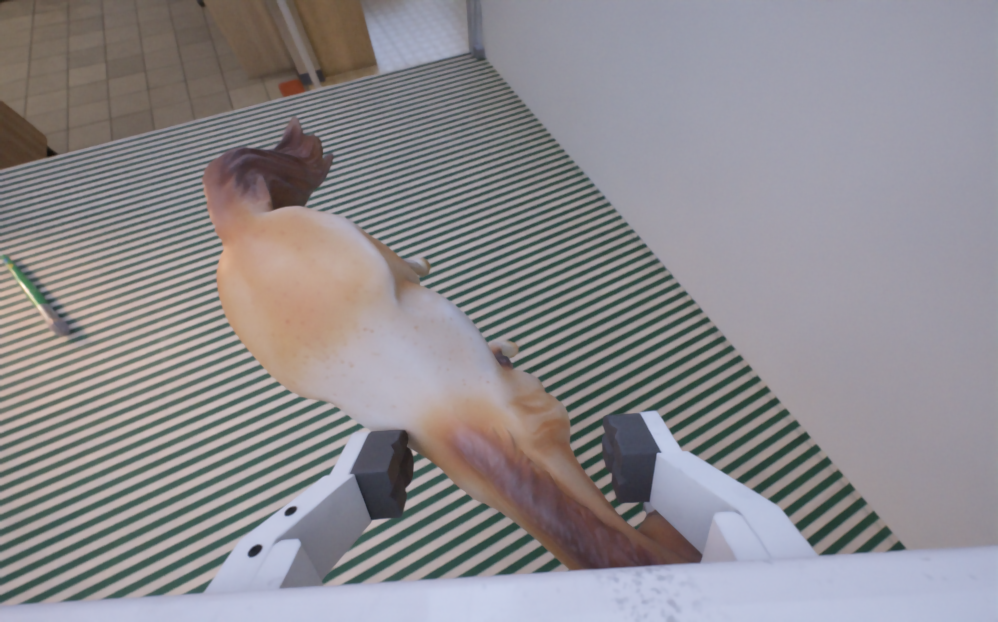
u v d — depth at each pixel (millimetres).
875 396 332
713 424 416
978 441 278
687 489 80
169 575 339
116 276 483
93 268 488
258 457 387
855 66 253
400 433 99
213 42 2297
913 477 331
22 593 330
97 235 512
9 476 373
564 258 516
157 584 336
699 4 329
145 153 588
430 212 548
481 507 371
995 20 197
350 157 596
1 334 442
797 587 50
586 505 92
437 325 106
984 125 214
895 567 52
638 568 56
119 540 350
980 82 209
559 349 452
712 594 50
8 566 339
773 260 365
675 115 398
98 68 2141
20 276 466
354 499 88
